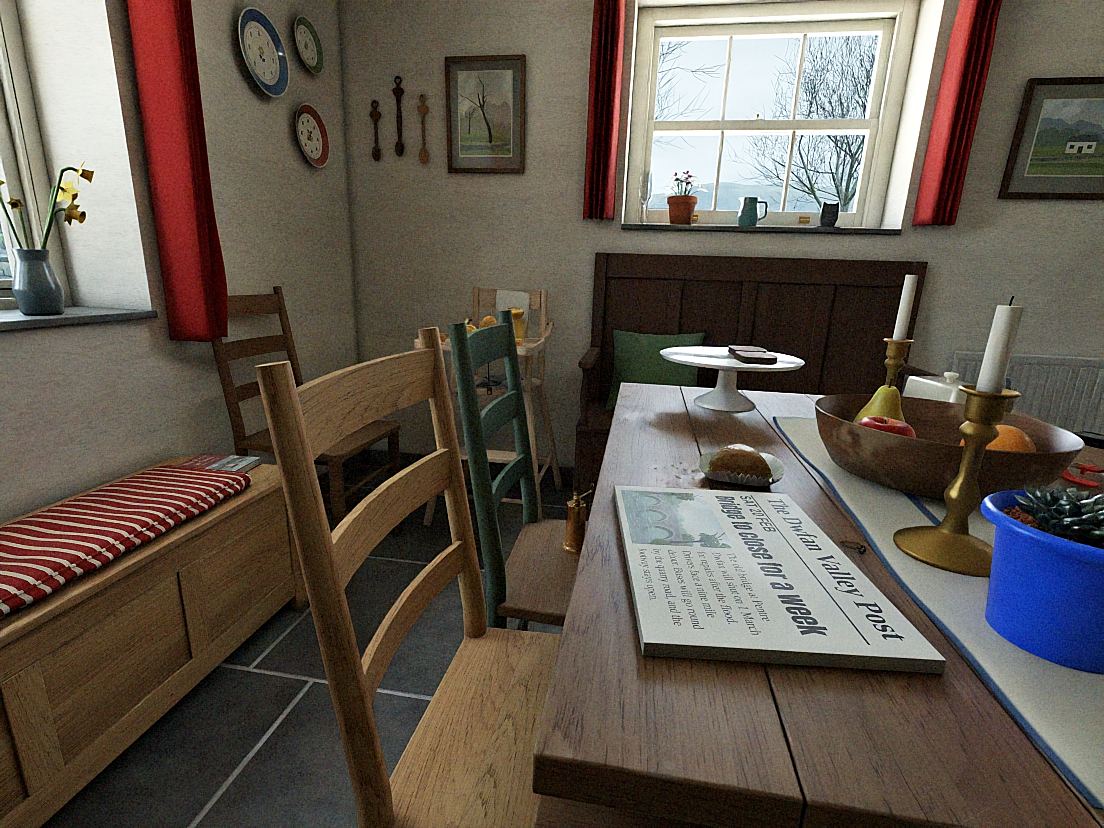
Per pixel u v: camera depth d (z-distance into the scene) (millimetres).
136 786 1104
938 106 2052
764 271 2282
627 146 2371
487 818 584
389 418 2801
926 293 2248
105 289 1582
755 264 2281
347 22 2361
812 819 280
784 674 366
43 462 1315
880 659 371
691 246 2354
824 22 2299
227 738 1222
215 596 1337
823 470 761
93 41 1405
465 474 2735
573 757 298
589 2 2190
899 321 905
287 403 458
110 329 1456
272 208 2042
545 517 2378
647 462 774
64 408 1354
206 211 1602
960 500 513
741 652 375
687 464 771
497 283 2535
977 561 501
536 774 303
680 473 735
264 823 1039
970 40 1951
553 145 2346
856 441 670
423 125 2403
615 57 2115
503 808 596
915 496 679
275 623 1618
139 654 1136
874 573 498
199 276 1587
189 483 1363
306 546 483
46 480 1325
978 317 2238
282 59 1998
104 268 1565
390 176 2495
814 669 372
